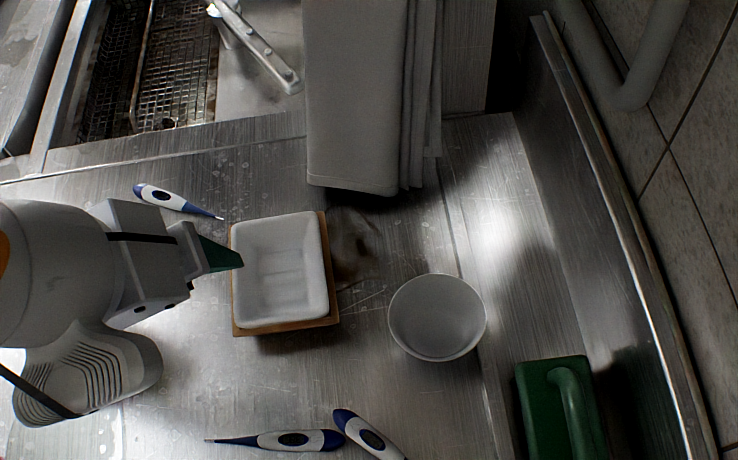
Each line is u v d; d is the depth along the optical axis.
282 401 0.525
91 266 0.261
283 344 0.554
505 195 0.619
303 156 0.671
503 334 0.539
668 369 0.361
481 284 0.568
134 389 0.250
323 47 0.545
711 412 0.342
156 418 0.525
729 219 0.306
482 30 0.571
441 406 0.510
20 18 0.870
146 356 0.253
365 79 0.552
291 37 0.951
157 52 1.000
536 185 0.622
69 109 0.917
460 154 0.652
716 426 0.336
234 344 0.558
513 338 0.536
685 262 0.365
